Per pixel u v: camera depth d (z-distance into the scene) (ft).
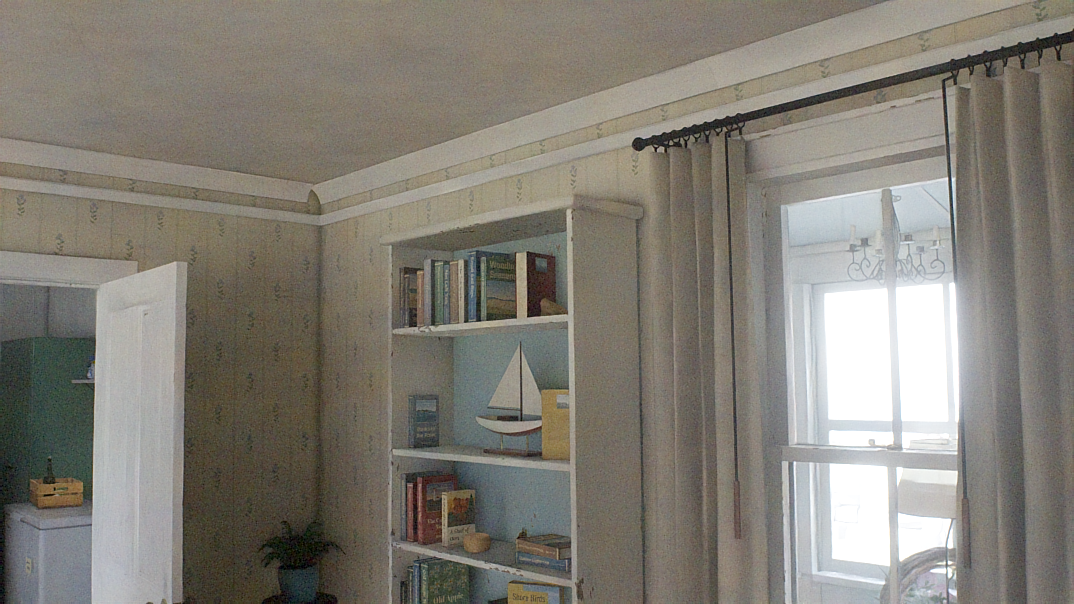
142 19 7.200
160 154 11.527
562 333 9.711
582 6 7.114
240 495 12.496
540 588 8.983
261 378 12.844
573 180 9.764
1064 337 5.629
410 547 10.018
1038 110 6.065
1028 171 5.947
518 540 9.064
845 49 7.448
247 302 12.783
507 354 10.345
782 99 7.850
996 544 5.933
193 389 12.155
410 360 10.634
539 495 9.840
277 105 9.569
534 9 7.164
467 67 8.493
